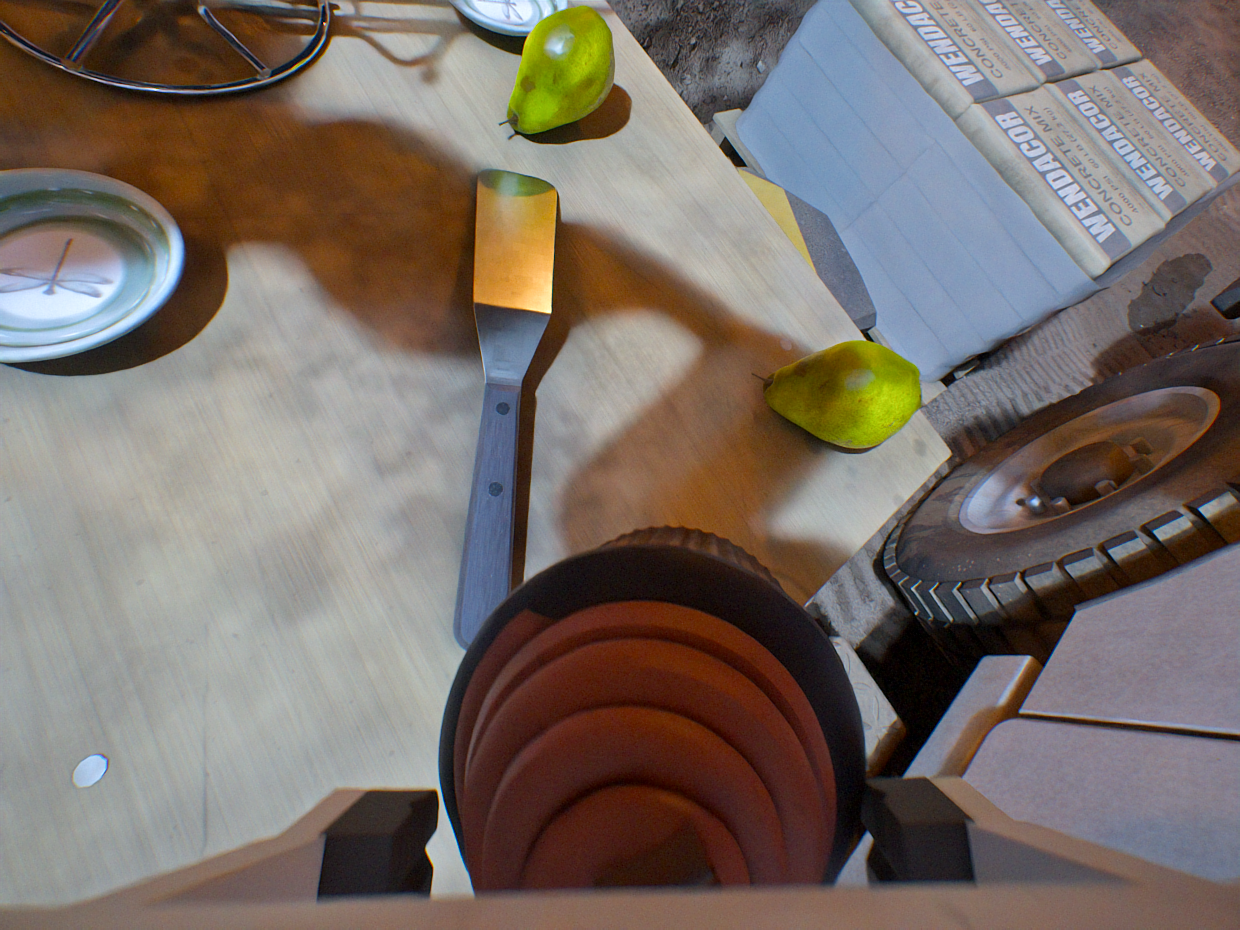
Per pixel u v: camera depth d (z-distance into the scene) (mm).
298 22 387
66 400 251
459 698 90
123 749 211
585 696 73
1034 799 469
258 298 299
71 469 241
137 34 341
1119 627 590
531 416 323
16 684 209
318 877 71
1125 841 399
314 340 300
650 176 441
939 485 1364
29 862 193
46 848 195
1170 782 416
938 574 966
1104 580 740
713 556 89
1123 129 1368
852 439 351
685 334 386
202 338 281
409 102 390
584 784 68
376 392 299
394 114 381
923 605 983
